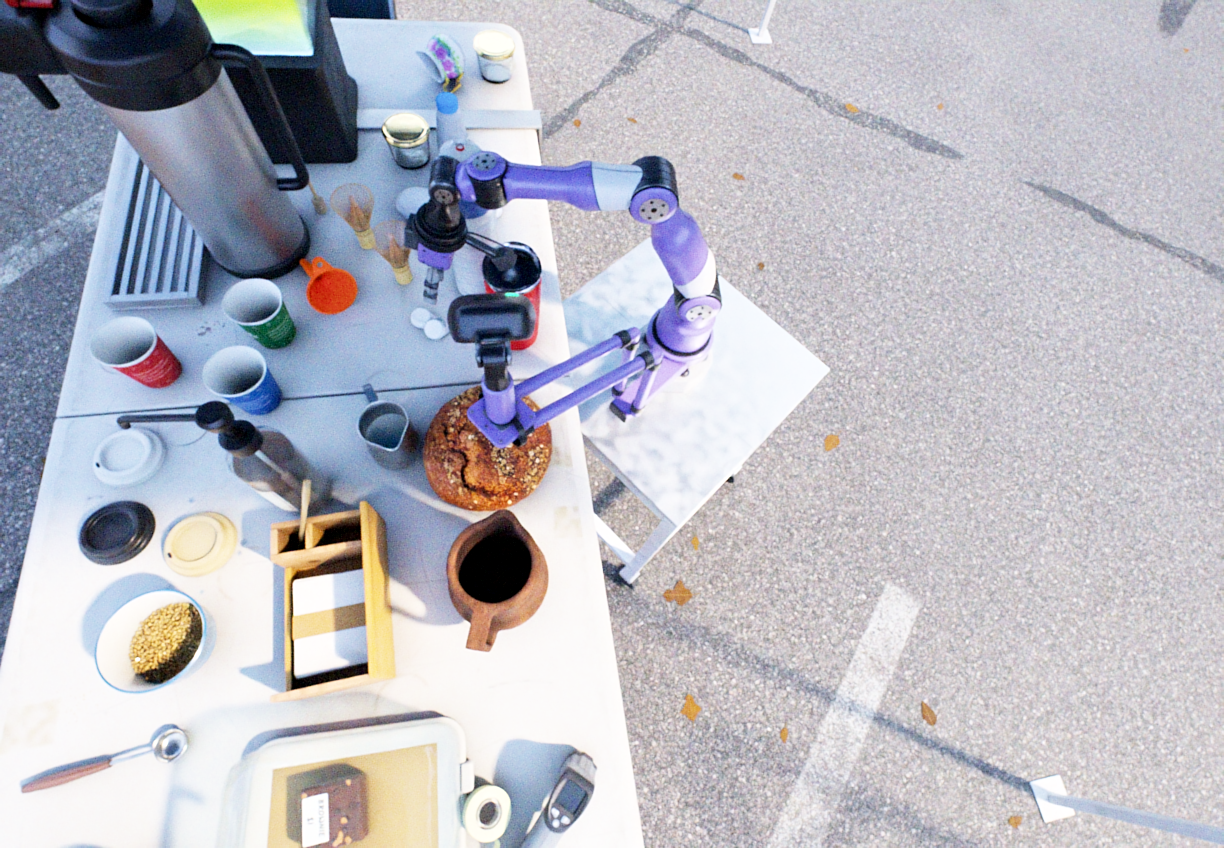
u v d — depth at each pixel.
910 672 1.584
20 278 1.696
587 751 0.754
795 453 1.804
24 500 1.463
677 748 1.435
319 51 0.924
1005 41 2.866
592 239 2.033
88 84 0.646
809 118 2.442
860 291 2.101
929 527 1.764
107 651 0.674
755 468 1.766
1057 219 2.396
